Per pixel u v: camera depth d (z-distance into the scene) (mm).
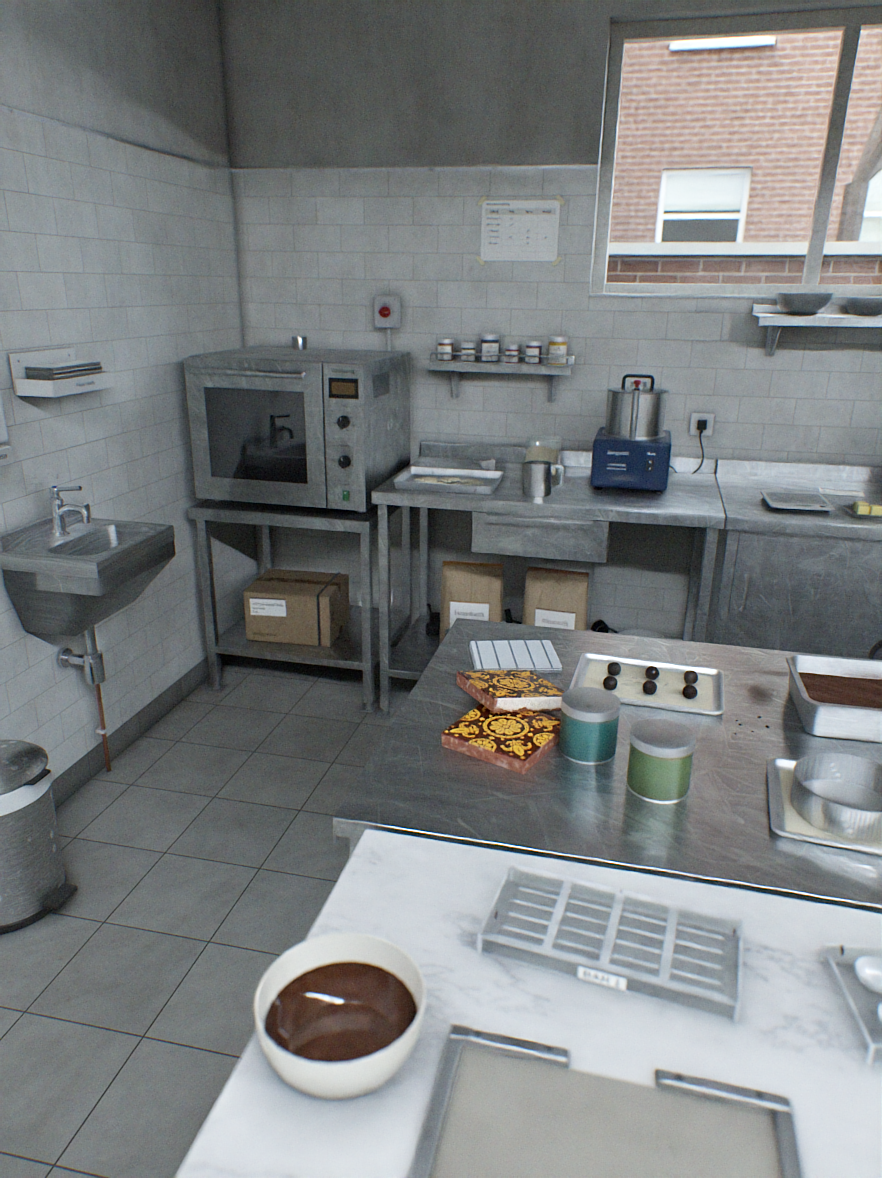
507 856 1131
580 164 3203
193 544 3458
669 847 1155
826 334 3194
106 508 2881
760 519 2787
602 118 3154
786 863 1129
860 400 3240
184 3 3088
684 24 3064
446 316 3486
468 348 3415
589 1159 746
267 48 3324
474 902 1047
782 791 1281
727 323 3257
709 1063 841
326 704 3474
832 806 1173
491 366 3376
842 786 1297
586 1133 768
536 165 3238
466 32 3152
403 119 3293
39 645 2623
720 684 1595
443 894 1060
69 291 2612
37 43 2417
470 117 3237
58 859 2351
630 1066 835
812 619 2889
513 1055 841
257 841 2627
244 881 2454
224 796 2852
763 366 3277
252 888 2427
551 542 2979
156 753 3103
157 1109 1793
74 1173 1670
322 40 3271
